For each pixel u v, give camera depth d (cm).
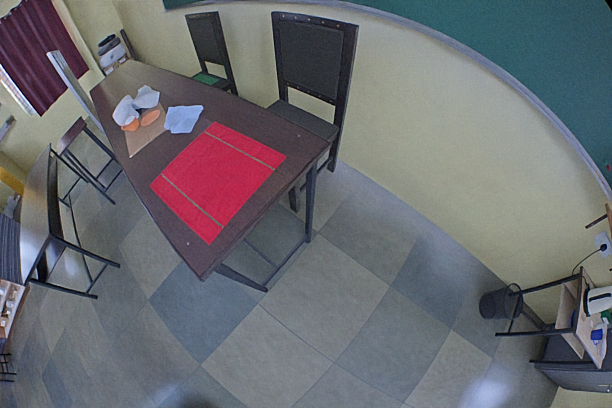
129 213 151.8
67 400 59.3
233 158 57.2
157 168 57.4
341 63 84.6
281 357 106.7
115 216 150.8
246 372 101.8
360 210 148.1
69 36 119.2
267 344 110.5
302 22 76.6
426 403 83.2
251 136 60.9
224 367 102.7
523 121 49.9
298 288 125.9
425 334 107.1
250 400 92.8
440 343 102.6
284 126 62.3
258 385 97.9
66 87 174.2
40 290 109.1
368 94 104.6
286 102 131.6
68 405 56.5
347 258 133.4
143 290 123.1
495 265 114.0
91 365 87.4
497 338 95.1
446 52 57.6
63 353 84.4
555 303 71.5
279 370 102.8
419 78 76.7
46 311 99.9
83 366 84.6
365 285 125.1
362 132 130.4
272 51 120.2
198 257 45.1
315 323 116.0
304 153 57.2
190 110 67.5
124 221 148.4
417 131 100.4
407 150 115.2
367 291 123.3
